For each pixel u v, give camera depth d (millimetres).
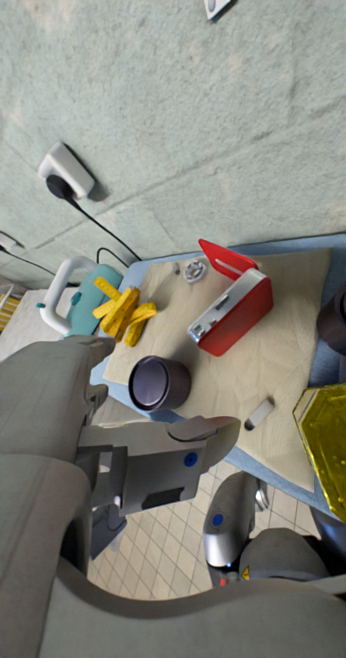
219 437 89
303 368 196
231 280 296
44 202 439
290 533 261
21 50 192
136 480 62
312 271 234
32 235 620
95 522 155
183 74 179
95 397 164
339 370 181
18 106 247
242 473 492
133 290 300
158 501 65
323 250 232
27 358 68
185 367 267
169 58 171
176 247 468
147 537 939
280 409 192
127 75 190
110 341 176
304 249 255
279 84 167
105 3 150
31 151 312
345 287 158
